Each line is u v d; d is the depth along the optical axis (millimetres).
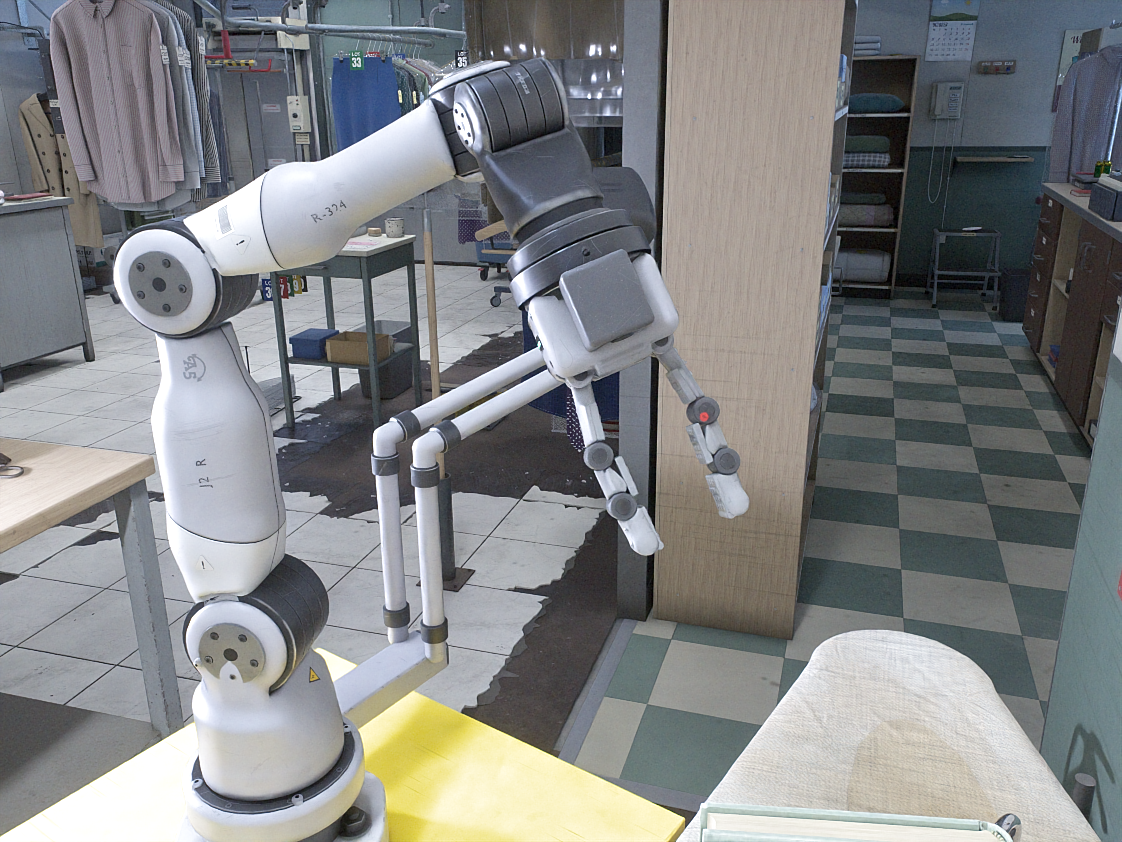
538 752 822
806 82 2171
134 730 1624
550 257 427
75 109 3692
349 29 4688
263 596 598
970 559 3067
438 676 2473
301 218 513
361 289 7334
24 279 4937
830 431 4214
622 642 2614
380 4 7865
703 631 2668
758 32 2169
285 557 642
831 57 2140
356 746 679
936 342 5663
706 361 2445
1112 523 1481
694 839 697
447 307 6703
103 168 3734
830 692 863
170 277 528
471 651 2582
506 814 753
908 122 6647
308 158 8301
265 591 603
